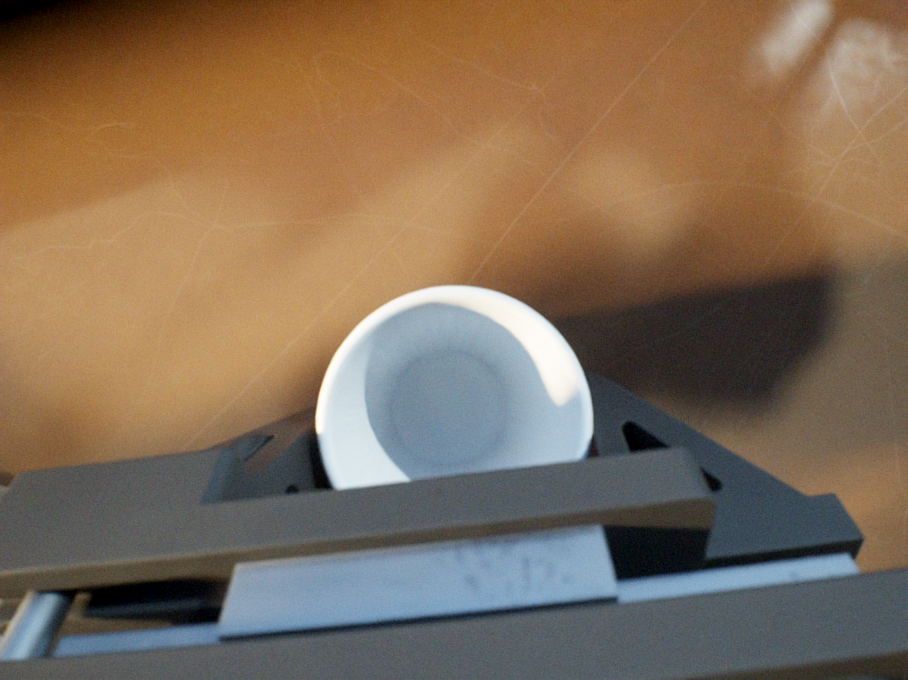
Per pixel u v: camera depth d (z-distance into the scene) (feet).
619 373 0.539
